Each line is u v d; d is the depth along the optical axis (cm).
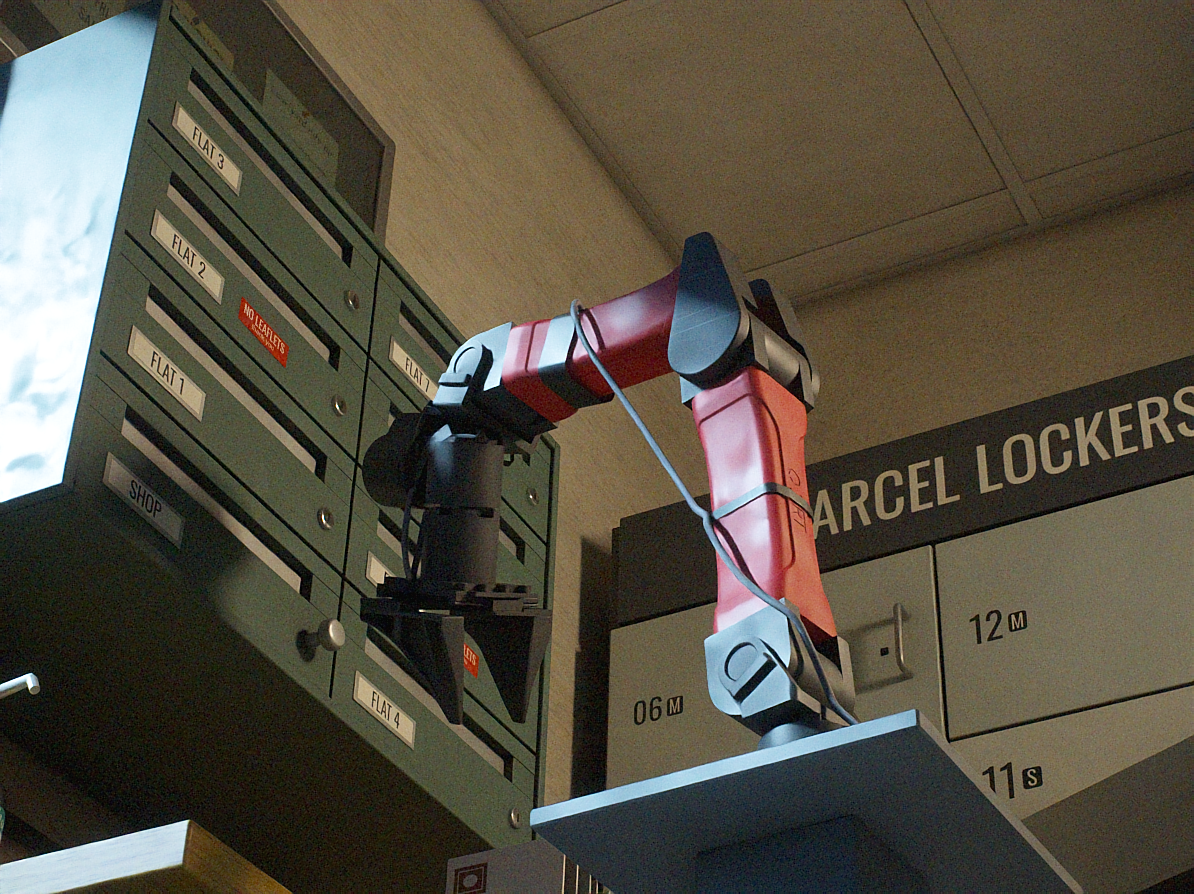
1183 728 242.7
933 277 362.4
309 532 188.7
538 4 323.1
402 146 287.2
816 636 139.9
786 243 361.6
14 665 179.5
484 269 299.5
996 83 332.5
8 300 175.7
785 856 124.5
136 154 179.5
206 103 194.3
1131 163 344.8
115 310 171.8
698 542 290.9
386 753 189.6
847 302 368.5
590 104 338.5
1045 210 353.7
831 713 133.4
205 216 188.8
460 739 202.5
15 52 210.9
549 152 330.4
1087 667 252.7
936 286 361.0
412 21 299.8
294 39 262.0
